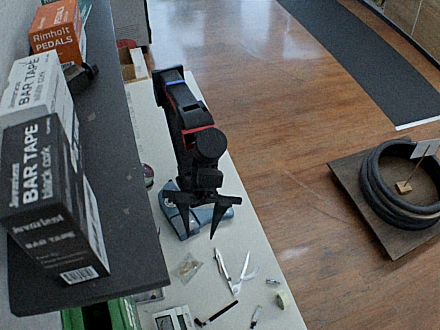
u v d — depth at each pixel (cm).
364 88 297.2
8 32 52.6
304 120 269.2
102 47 65.5
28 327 36.3
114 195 43.2
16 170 26.6
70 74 54.0
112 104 54.2
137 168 46.0
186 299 93.6
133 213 41.6
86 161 46.8
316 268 192.5
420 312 170.7
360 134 260.5
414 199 209.7
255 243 104.8
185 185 104.3
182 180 103.7
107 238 39.4
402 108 281.7
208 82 298.4
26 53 64.4
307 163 241.7
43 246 28.1
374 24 382.9
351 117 272.6
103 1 80.6
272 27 363.1
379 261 193.8
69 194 28.2
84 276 34.6
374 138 258.0
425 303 174.0
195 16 378.6
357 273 189.6
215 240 105.5
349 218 213.3
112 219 41.0
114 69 60.4
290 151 248.6
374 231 196.0
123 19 292.3
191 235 105.3
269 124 265.8
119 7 281.8
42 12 56.4
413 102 287.9
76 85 54.8
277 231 208.2
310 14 387.5
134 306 67.8
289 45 339.5
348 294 181.7
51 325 44.5
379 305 176.2
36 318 40.1
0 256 35.6
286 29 361.2
